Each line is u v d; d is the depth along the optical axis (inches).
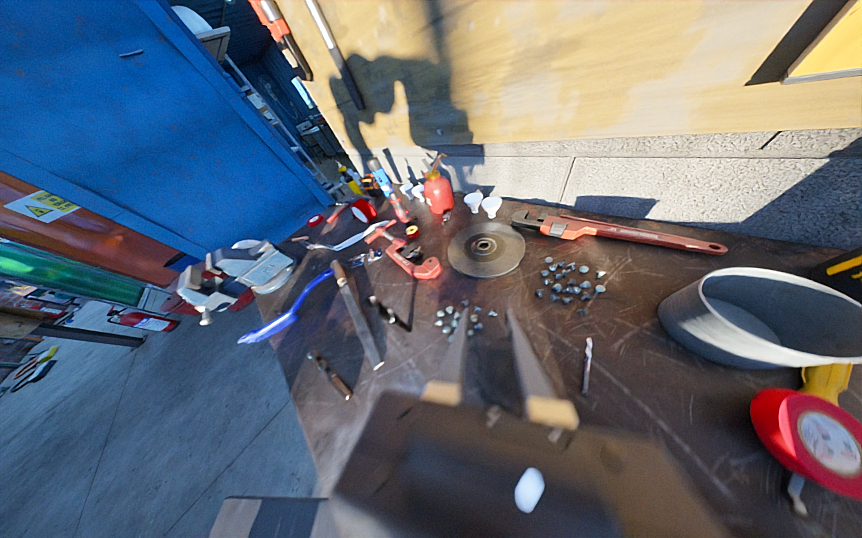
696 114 8.95
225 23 110.49
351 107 23.46
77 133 37.22
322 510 13.63
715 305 9.59
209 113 47.63
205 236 55.35
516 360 5.31
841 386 6.78
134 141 41.83
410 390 11.38
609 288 11.68
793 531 5.79
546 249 14.81
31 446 65.01
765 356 6.89
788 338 7.97
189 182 50.23
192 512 38.85
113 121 39.32
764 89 7.57
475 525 2.13
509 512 2.07
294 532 13.34
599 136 11.60
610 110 10.51
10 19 30.31
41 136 35.05
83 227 71.57
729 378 8.04
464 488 2.26
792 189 9.27
